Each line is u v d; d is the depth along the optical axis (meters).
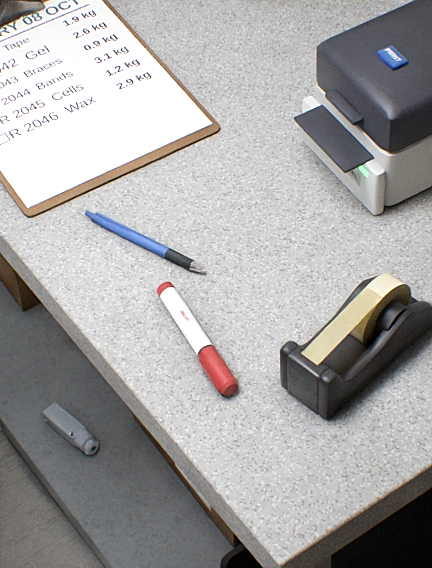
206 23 1.670
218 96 1.590
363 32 1.456
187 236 1.461
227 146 1.540
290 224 1.465
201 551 1.977
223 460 1.289
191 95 1.588
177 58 1.633
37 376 2.178
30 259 1.450
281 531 1.240
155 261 1.441
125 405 2.138
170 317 1.395
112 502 2.033
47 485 2.071
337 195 1.488
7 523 2.252
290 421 1.312
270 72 1.612
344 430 1.304
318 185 1.498
